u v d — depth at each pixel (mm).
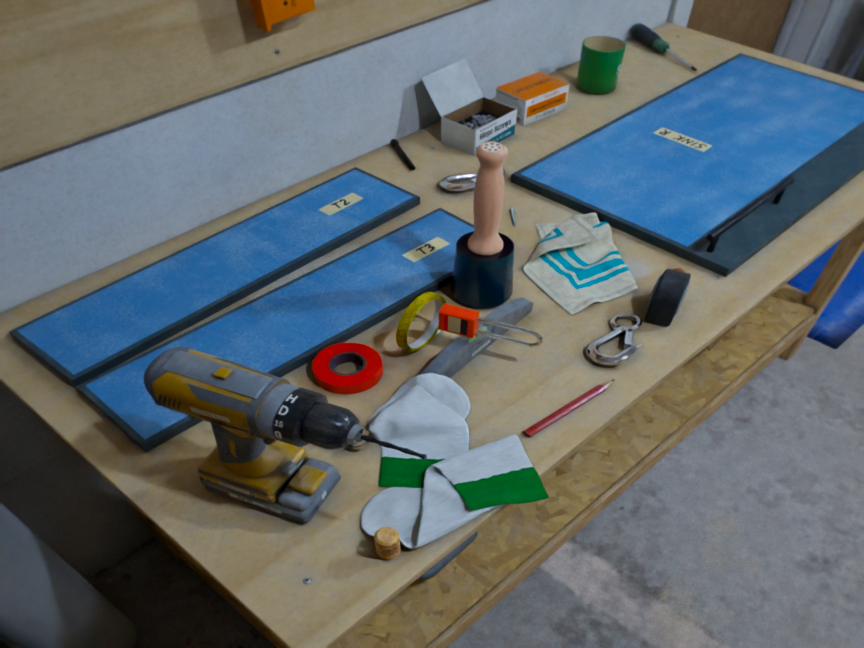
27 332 955
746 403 1902
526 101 1321
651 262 1103
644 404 1615
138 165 1010
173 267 1048
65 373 909
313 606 729
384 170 1255
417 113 1324
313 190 1183
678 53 1583
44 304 1014
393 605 1292
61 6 807
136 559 1571
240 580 746
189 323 985
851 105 1406
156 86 939
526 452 861
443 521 780
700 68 1537
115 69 890
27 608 1104
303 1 965
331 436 641
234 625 1479
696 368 1691
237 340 953
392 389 923
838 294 2192
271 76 1065
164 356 674
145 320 974
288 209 1147
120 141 970
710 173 1237
